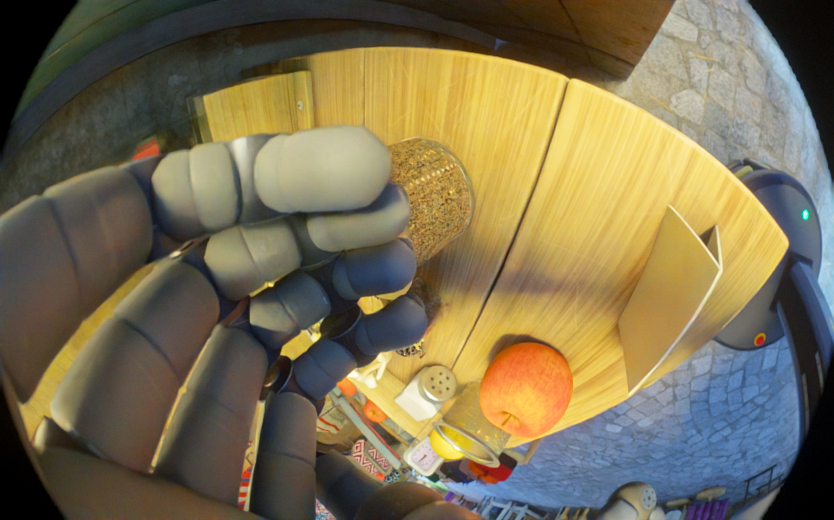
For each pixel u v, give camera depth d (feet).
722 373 1.610
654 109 1.381
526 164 0.350
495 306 0.561
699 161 0.164
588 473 5.002
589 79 1.675
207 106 0.409
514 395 0.414
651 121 0.192
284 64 0.563
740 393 1.297
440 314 0.643
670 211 0.219
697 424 2.068
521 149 0.342
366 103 0.479
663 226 0.239
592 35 0.672
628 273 0.315
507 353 0.494
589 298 0.388
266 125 0.571
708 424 1.856
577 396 0.519
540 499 8.891
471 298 0.601
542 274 0.435
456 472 5.157
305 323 0.195
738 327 0.955
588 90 0.228
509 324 0.560
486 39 1.877
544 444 5.684
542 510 10.066
